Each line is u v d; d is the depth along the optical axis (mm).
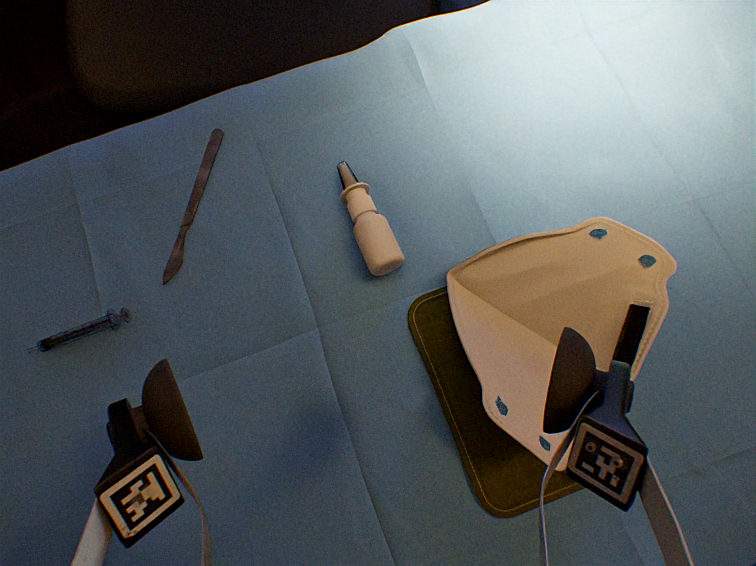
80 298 387
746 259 364
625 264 317
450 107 412
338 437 346
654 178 386
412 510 333
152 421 154
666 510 113
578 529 325
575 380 150
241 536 336
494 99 412
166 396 152
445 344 358
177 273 388
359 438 345
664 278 313
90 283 390
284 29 753
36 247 400
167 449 157
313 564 329
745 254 365
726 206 377
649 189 384
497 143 402
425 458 342
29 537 344
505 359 317
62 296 388
